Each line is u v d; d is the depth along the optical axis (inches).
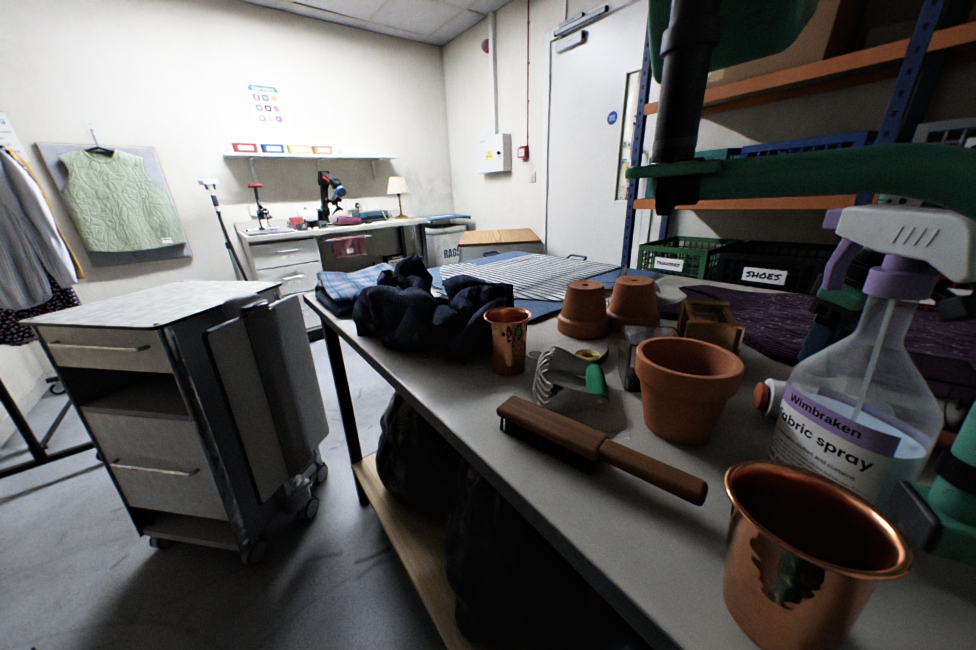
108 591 47.70
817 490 10.02
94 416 43.58
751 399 20.02
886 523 8.76
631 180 76.49
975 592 11.10
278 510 52.13
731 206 63.52
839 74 59.41
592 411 19.60
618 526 13.18
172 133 104.33
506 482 15.37
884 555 8.54
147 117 100.86
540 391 19.84
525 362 25.33
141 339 37.33
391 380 25.02
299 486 49.44
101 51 93.93
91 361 40.19
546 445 16.67
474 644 32.43
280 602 44.46
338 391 49.77
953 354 22.52
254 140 115.42
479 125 137.50
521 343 22.88
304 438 50.00
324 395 87.74
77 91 93.16
